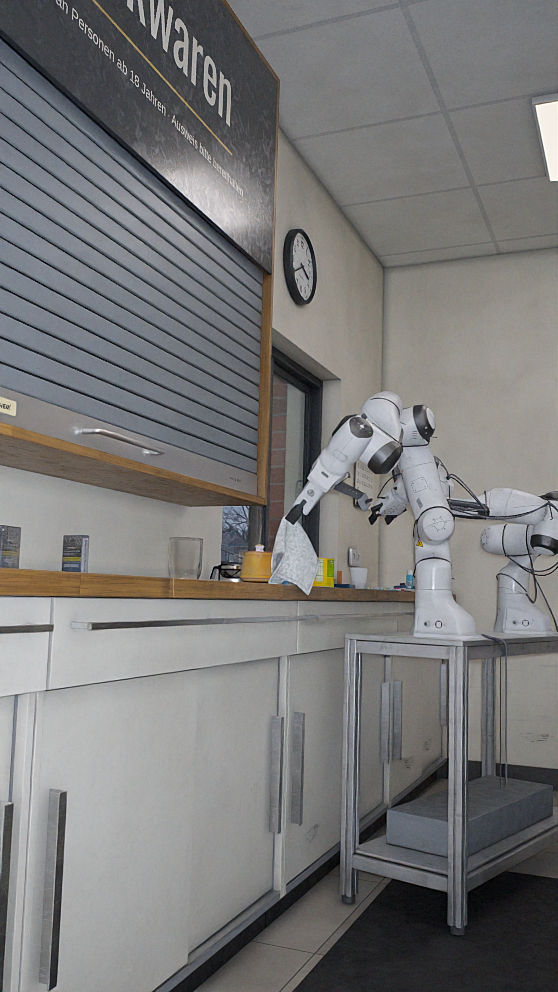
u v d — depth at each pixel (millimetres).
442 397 4552
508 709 4251
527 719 4212
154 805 1703
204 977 1988
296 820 2365
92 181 1766
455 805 2341
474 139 3399
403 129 3341
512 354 4437
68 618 1414
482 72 2966
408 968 2082
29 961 1348
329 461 2206
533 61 2898
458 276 4592
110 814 1561
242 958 2121
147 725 1683
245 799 2147
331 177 3741
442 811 2610
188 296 2138
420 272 4675
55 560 2021
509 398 4418
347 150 3511
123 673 1563
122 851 1595
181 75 2068
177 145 2045
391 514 3115
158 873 1713
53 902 1354
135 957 1631
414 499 2645
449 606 2575
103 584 1480
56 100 1655
